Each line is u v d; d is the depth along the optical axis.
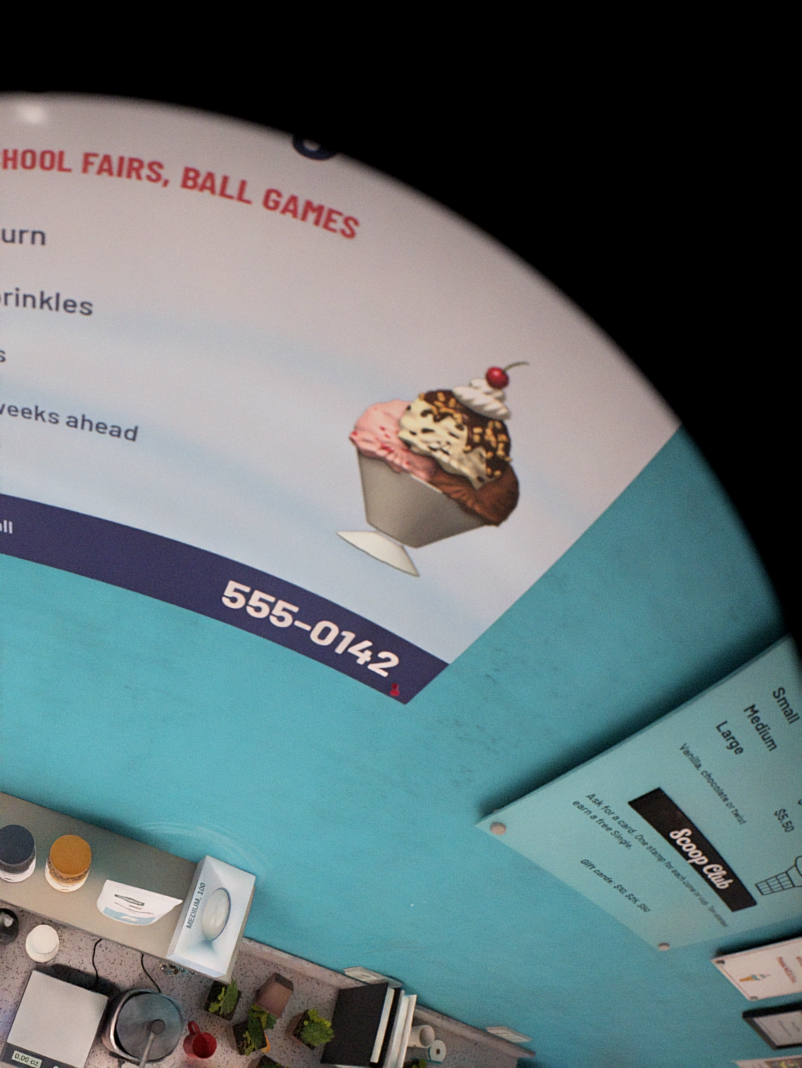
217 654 0.622
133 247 0.199
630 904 0.572
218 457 0.365
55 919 1.247
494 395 0.190
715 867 0.377
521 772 0.534
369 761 0.680
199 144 0.104
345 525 0.376
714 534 0.135
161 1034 1.493
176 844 1.227
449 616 0.403
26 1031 1.624
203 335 0.257
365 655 0.509
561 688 0.391
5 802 1.303
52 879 1.188
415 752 0.615
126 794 1.087
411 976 1.422
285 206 0.133
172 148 0.113
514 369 0.160
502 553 0.308
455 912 0.956
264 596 0.499
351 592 0.442
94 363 0.308
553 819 0.538
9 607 0.676
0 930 1.761
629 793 0.412
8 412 0.378
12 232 0.201
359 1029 1.527
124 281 0.229
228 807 0.977
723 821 0.322
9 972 1.738
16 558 0.584
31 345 0.303
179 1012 1.525
